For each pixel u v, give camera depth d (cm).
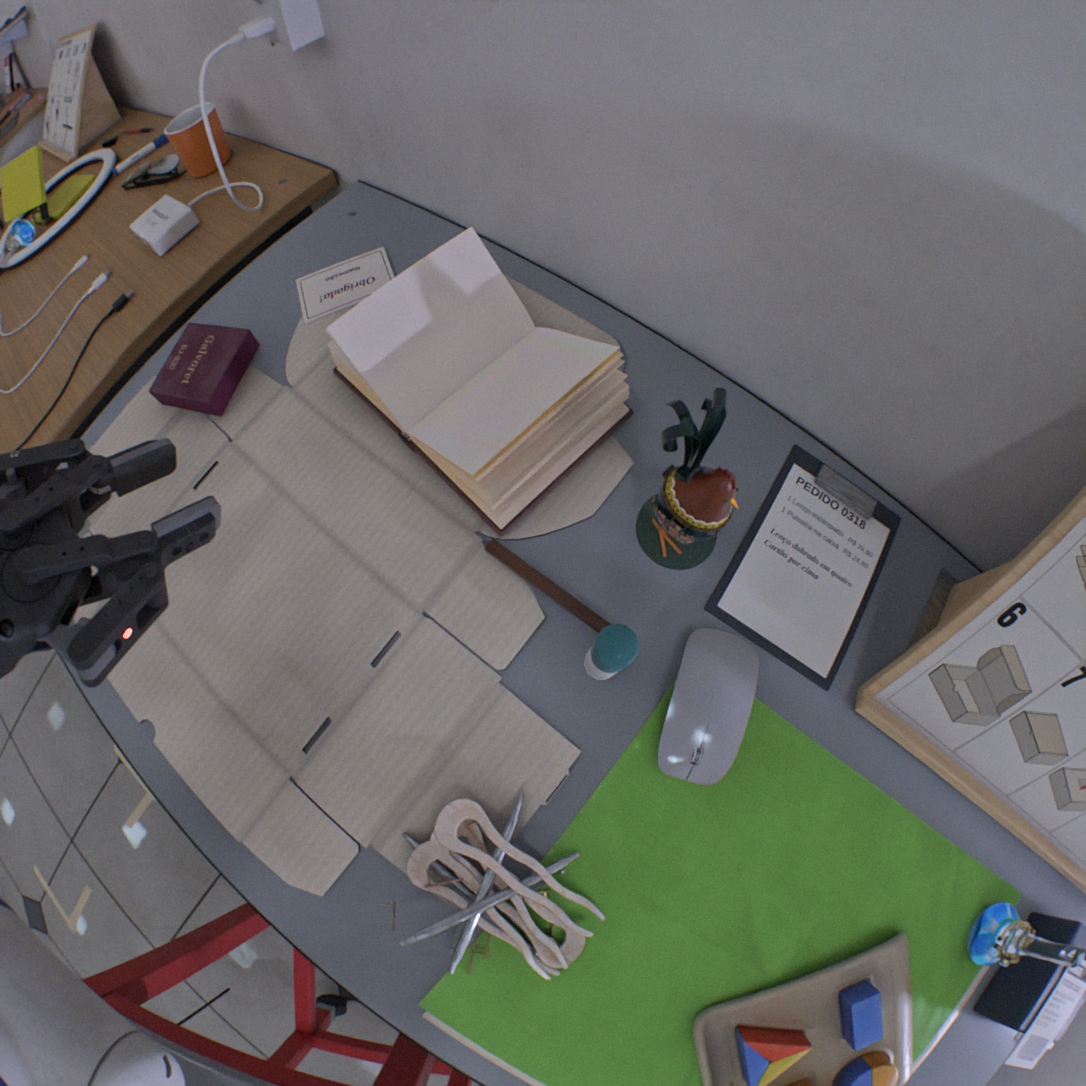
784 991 29.8
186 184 57.7
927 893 32.9
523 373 41.0
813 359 39.1
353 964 31.4
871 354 34.8
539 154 38.9
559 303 49.2
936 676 32.9
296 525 41.5
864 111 21.3
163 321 50.5
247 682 37.5
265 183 56.4
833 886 33.5
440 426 40.3
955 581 41.0
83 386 46.5
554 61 30.1
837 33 18.2
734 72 24.1
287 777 35.4
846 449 44.2
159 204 52.0
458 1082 66.4
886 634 39.9
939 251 25.0
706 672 36.7
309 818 34.6
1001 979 28.2
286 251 51.9
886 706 36.4
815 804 35.7
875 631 39.9
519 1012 30.6
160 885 96.8
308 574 40.3
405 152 47.7
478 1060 29.2
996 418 30.5
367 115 45.4
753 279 36.9
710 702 35.9
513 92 34.4
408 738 36.7
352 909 32.8
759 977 31.4
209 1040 29.9
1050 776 30.1
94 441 44.3
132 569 21.4
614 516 42.5
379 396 40.2
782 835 35.0
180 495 42.2
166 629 38.5
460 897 32.2
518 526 41.8
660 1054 29.4
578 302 49.3
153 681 37.1
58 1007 9.9
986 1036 27.0
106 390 48.6
